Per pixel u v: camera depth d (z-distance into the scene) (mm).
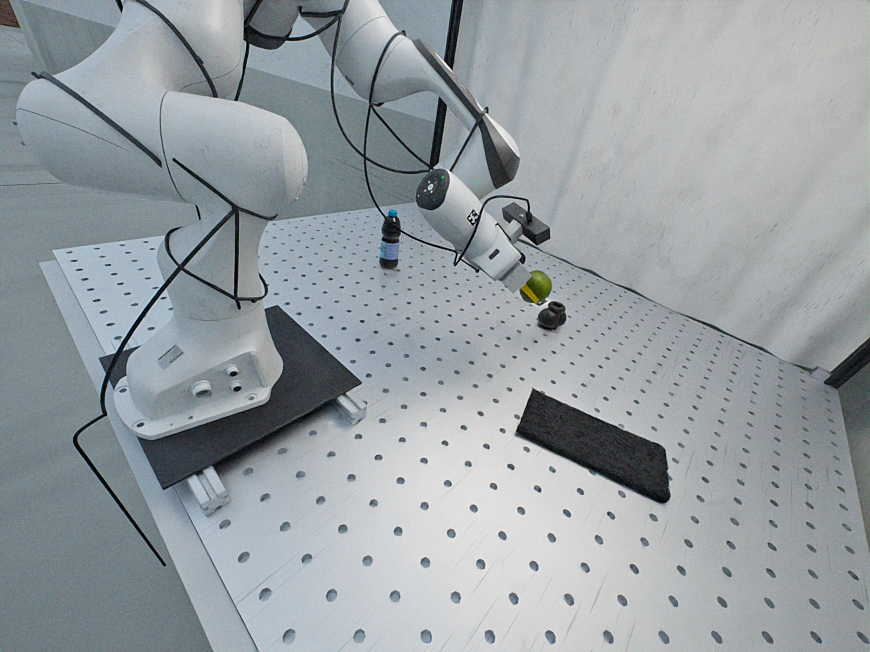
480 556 449
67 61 6714
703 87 929
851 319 903
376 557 428
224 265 425
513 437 613
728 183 962
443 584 417
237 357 493
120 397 493
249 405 522
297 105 2453
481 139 567
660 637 421
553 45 1130
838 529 574
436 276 1058
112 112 322
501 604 411
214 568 394
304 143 2556
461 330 850
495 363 770
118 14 4102
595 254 1285
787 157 871
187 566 391
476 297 996
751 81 876
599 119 1110
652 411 731
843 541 558
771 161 889
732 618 441
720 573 483
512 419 646
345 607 384
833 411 843
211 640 347
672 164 1025
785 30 813
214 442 473
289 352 636
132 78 336
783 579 492
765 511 578
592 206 1227
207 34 373
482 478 539
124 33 338
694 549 505
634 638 406
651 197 1088
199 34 368
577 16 1065
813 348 966
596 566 463
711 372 890
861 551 549
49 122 313
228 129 351
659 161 1051
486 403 668
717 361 938
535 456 588
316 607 379
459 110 559
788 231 930
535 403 669
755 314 1025
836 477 668
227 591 380
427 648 368
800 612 460
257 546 416
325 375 606
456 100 553
